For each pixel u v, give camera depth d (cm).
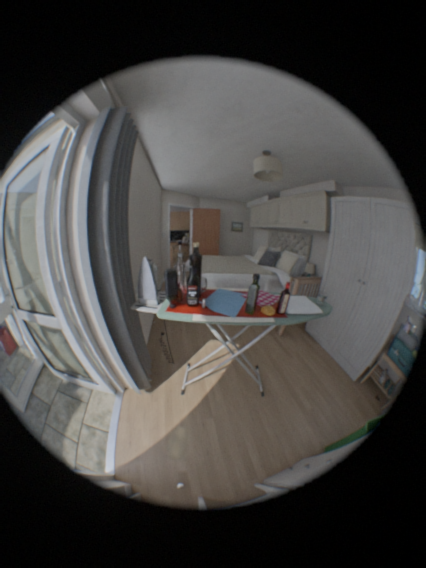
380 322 49.4
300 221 184.5
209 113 53.6
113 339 66.5
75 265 52.0
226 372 120.5
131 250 124.6
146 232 181.4
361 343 69.1
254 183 218.5
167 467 29.8
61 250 43.1
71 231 45.6
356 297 85.9
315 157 74.6
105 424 51.3
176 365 127.9
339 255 109.3
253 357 137.2
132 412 70.8
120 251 66.4
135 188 113.6
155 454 39.3
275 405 77.5
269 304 72.8
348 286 98.3
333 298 121.1
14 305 37.7
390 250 37.3
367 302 70.4
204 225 377.1
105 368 72.8
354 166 44.2
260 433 55.4
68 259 49.2
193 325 195.3
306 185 155.5
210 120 63.3
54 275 44.3
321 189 128.0
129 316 80.5
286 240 273.1
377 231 49.7
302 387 86.9
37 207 27.3
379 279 55.1
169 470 27.4
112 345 62.6
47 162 18.6
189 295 68.6
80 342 60.5
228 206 391.7
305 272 223.1
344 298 103.8
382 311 48.9
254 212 336.9
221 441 53.8
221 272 205.3
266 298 81.5
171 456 39.9
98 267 52.4
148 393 92.5
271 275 212.1
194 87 23.2
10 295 31.6
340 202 89.0
